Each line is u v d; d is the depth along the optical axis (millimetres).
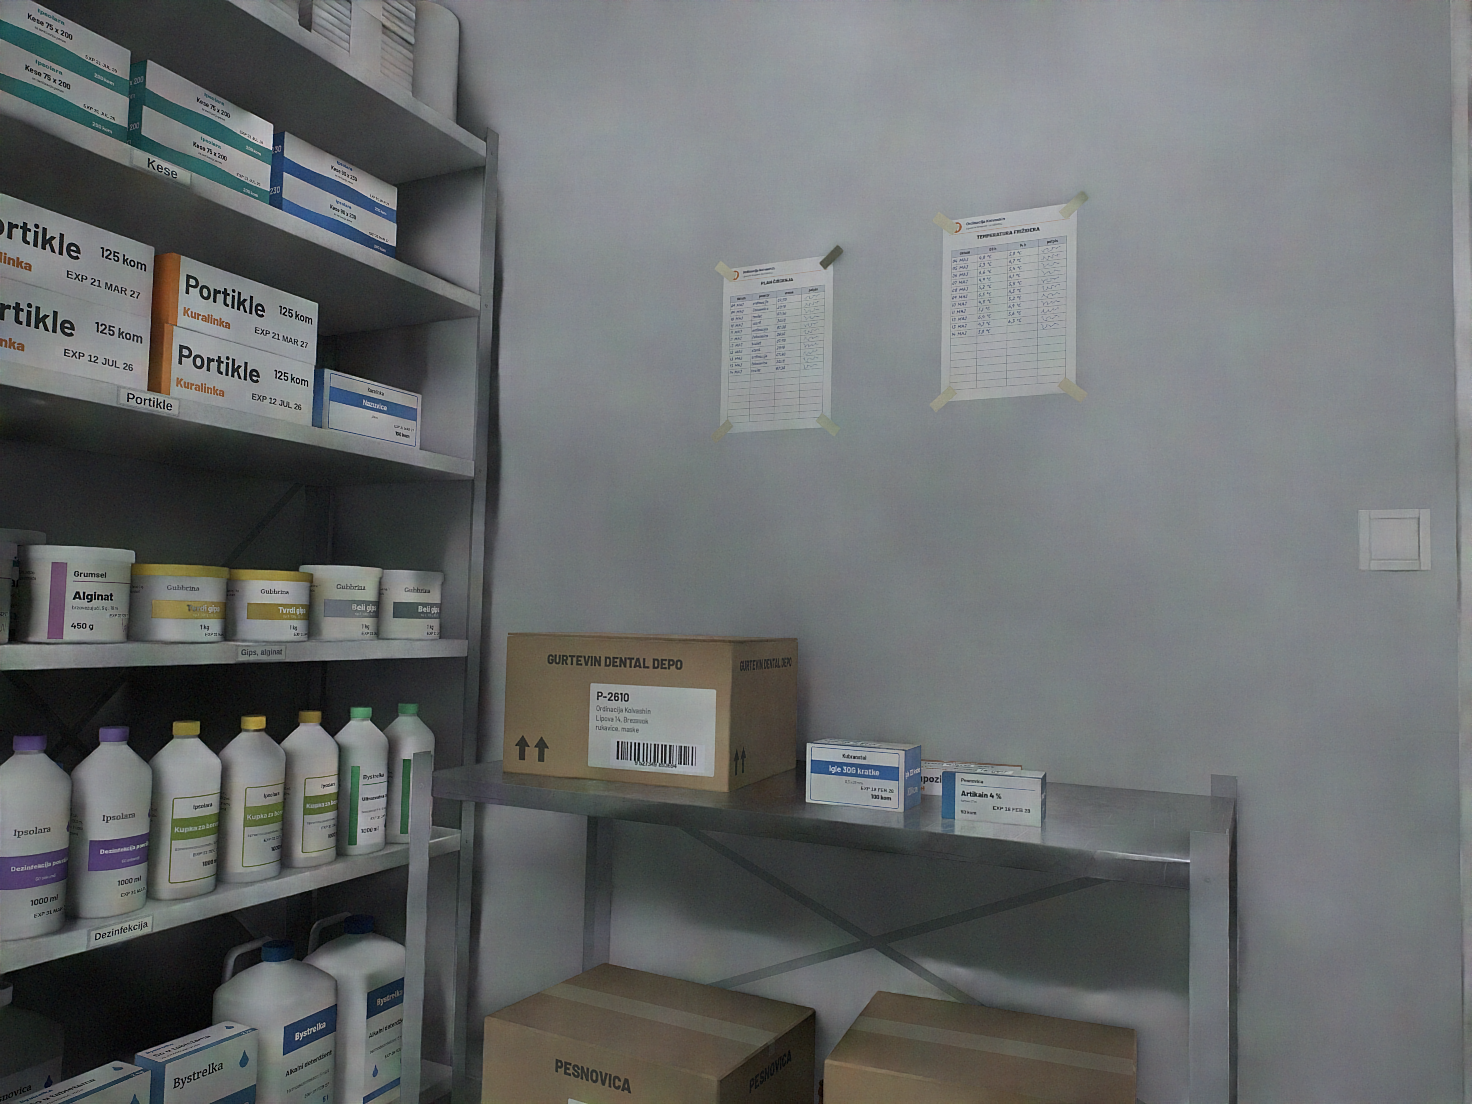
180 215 1594
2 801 1307
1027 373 1679
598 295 2051
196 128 1522
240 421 1576
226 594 1593
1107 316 1634
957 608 1710
